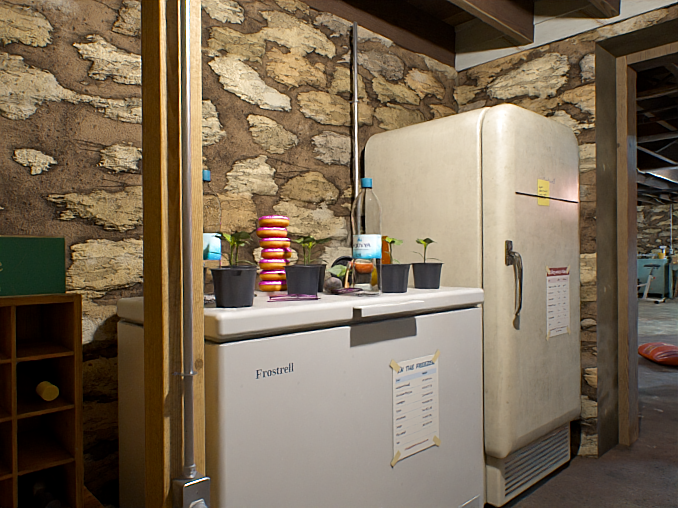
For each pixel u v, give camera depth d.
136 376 1.362
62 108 1.531
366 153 2.312
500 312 1.839
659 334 6.069
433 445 1.572
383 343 1.414
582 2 2.410
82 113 1.569
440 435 1.597
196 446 1.016
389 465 1.430
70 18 1.540
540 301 2.001
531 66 2.609
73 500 1.101
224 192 1.895
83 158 1.569
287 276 1.470
